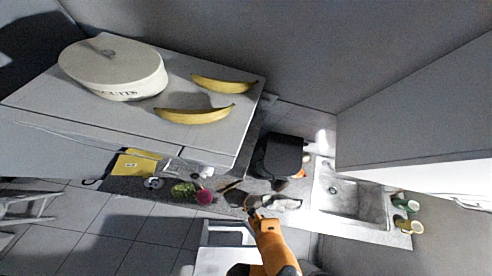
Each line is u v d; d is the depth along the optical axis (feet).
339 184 4.062
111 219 4.687
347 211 3.788
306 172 3.438
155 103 1.178
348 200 3.916
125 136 1.038
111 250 4.391
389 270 3.385
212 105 1.268
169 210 5.066
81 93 1.102
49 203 4.576
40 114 0.998
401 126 1.199
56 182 4.822
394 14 0.953
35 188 4.664
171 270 4.448
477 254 2.458
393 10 0.936
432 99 1.073
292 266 1.246
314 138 2.892
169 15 1.236
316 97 1.823
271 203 2.909
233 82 1.260
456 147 0.865
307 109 2.052
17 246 4.082
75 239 4.349
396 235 3.207
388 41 1.103
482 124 0.808
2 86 1.186
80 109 1.052
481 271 2.367
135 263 4.369
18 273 3.887
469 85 0.919
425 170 1.069
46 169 1.738
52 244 4.221
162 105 1.182
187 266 4.551
